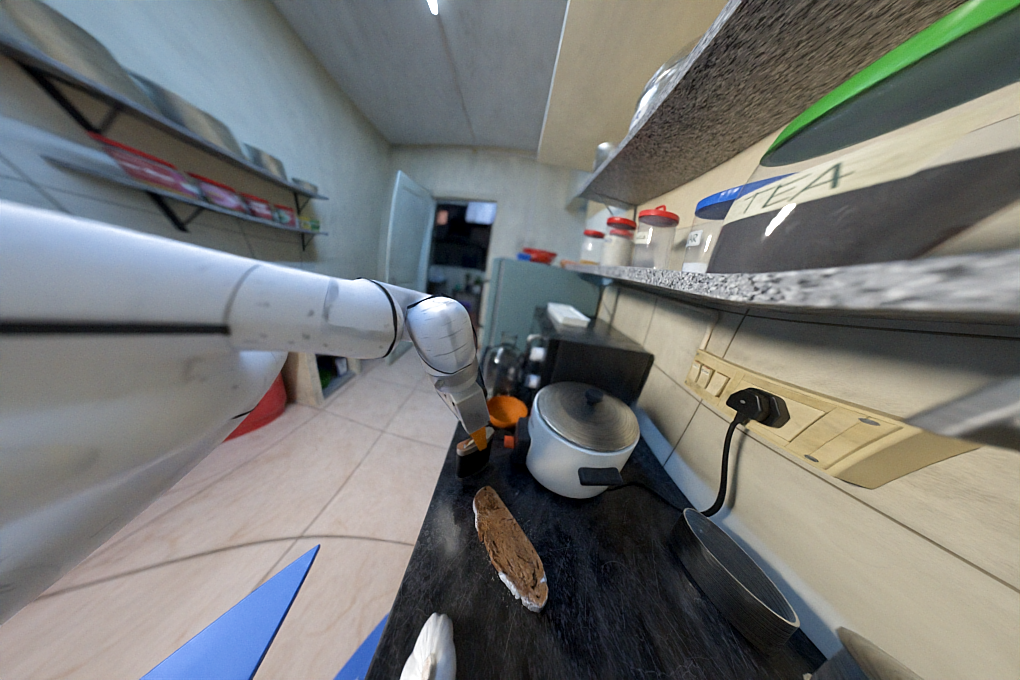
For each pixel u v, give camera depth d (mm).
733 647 264
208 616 683
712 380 353
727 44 275
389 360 2216
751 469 311
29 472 112
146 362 118
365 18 1251
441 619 204
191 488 925
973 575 233
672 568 293
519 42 1140
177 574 750
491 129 1935
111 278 103
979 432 134
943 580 240
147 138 1042
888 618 258
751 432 312
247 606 296
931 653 250
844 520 263
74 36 900
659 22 575
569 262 1171
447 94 1508
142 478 207
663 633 250
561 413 391
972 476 229
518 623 227
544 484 377
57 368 109
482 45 1180
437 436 1447
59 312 100
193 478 955
